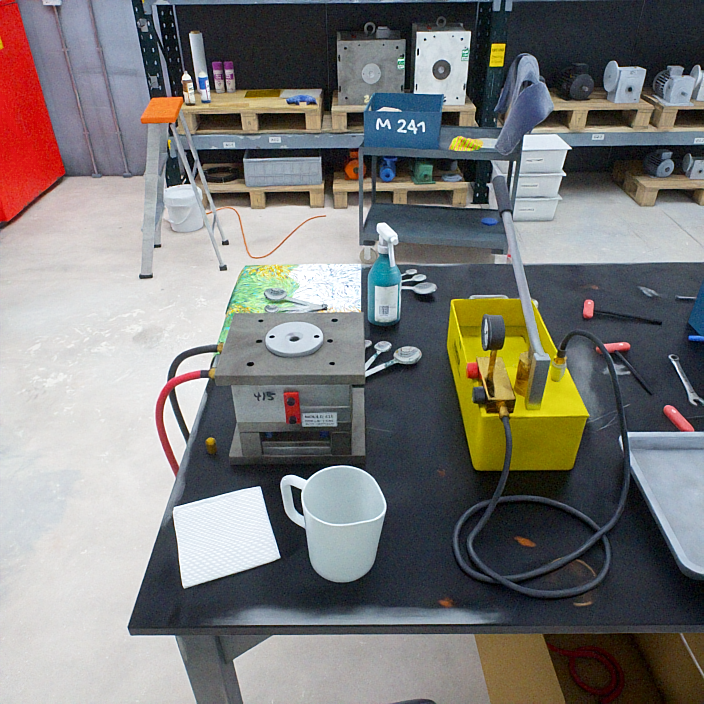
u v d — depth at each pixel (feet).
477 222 12.143
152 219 11.070
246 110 13.321
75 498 7.184
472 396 3.388
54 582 6.260
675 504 3.322
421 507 3.341
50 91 15.338
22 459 7.722
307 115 13.388
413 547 3.126
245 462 3.605
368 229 11.906
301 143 13.828
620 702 5.224
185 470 3.585
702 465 3.560
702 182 14.386
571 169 16.495
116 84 15.246
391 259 4.492
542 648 4.833
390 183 14.511
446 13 14.088
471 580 2.965
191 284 11.492
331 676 5.449
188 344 9.831
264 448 3.549
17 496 7.217
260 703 5.265
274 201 14.955
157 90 13.176
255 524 3.232
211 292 11.233
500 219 12.257
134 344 9.844
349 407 3.363
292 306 5.122
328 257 12.385
